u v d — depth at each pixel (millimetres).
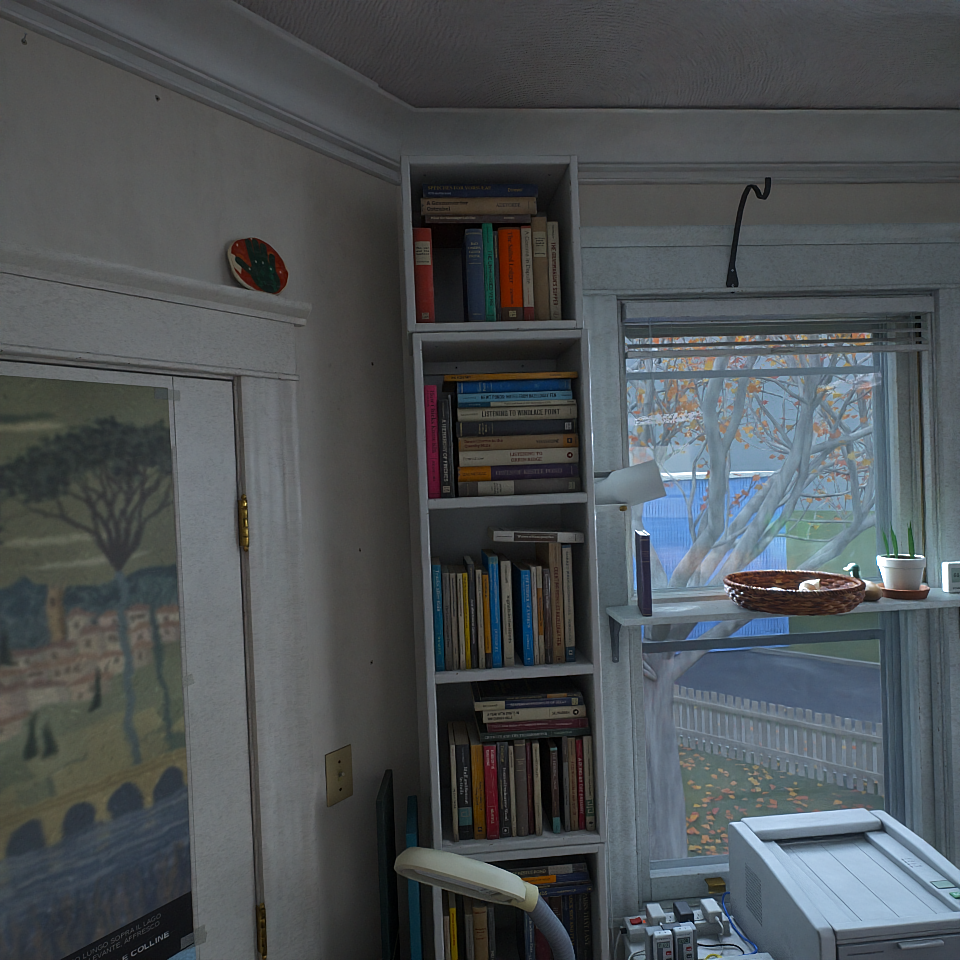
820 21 1232
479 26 1208
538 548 1473
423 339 1305
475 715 1444
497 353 1465
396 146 1530
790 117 1541
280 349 1300
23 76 990
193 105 1193
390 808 1409
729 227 1599
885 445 1860
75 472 1031
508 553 1581
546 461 1350
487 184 1332
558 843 1340
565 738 1359
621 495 1446
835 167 1638
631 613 1519
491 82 1383
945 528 1687
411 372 1586
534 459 1347
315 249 1393
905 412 1771
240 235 1260
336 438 1426
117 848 1065
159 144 1144
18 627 966
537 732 1352
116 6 1057
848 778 1742
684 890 1691
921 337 1700
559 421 1353
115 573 1072
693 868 1716
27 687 973
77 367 1055
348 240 1462
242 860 1239
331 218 1427
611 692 1618
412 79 1361
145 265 1122
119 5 1058
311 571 1369
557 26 1217
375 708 1496
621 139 1569
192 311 1163
